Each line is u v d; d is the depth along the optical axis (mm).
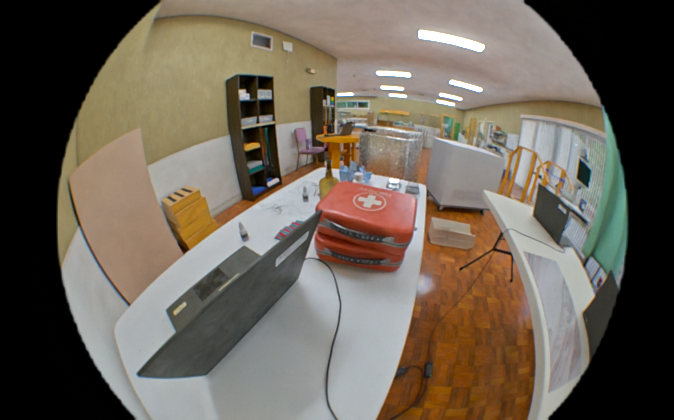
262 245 561
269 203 813
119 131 381
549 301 262
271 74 2197
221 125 1810
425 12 993
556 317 198
